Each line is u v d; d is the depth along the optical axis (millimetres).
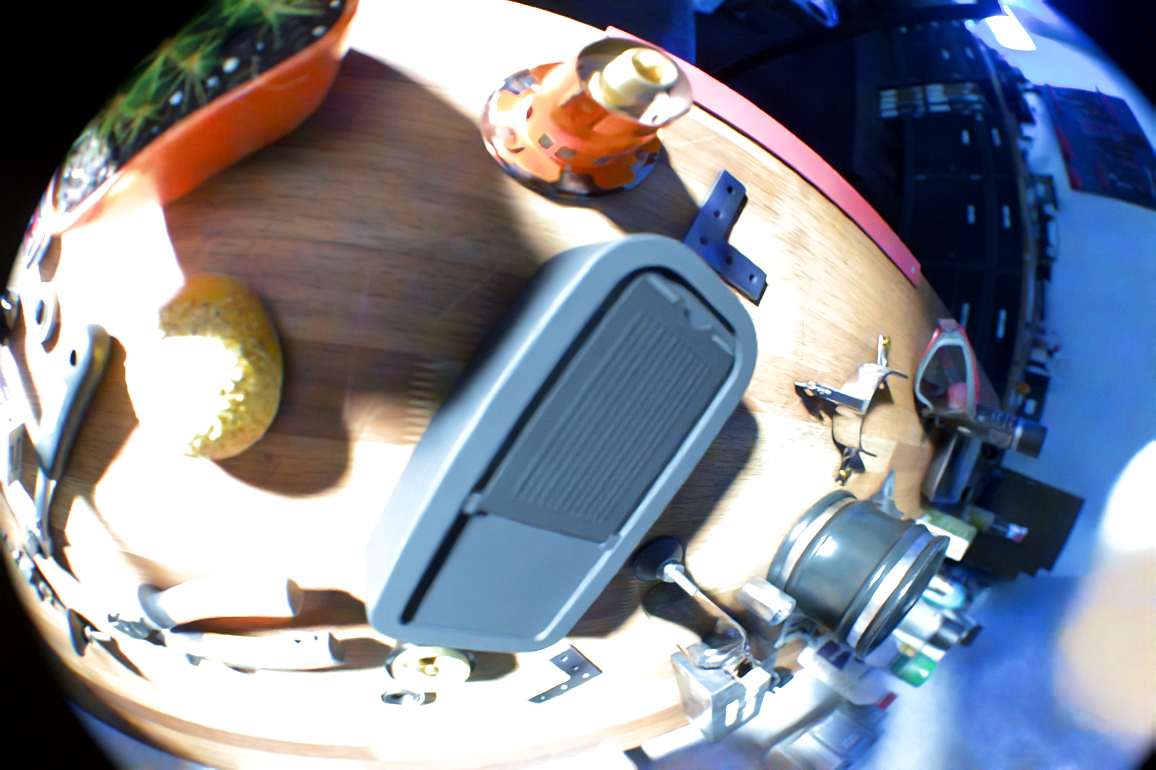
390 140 99
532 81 111
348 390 129
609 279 111
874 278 272
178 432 70
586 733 302
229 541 112
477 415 106
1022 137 922
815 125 1171
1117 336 826
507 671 218
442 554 118
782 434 266
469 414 110
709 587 290
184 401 69
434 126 104
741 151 173
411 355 137
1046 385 1100
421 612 121
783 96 1045
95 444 57
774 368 240
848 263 248
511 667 219
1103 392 937
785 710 556
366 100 84
